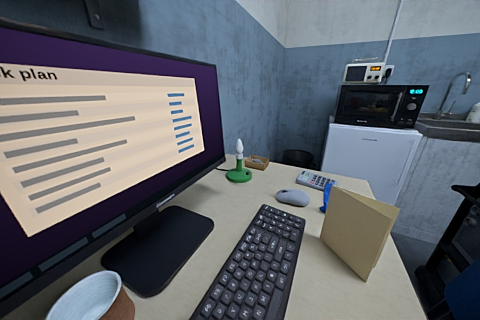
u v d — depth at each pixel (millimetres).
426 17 1296
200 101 424
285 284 315
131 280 320
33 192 189
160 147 332
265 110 1496
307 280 335
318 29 1597
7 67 166
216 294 289
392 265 366
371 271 354
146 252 374
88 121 227
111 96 248
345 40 1540
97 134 237
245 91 1071
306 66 1737
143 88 290
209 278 336
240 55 941
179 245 392
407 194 1273
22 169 180
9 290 180
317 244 413
